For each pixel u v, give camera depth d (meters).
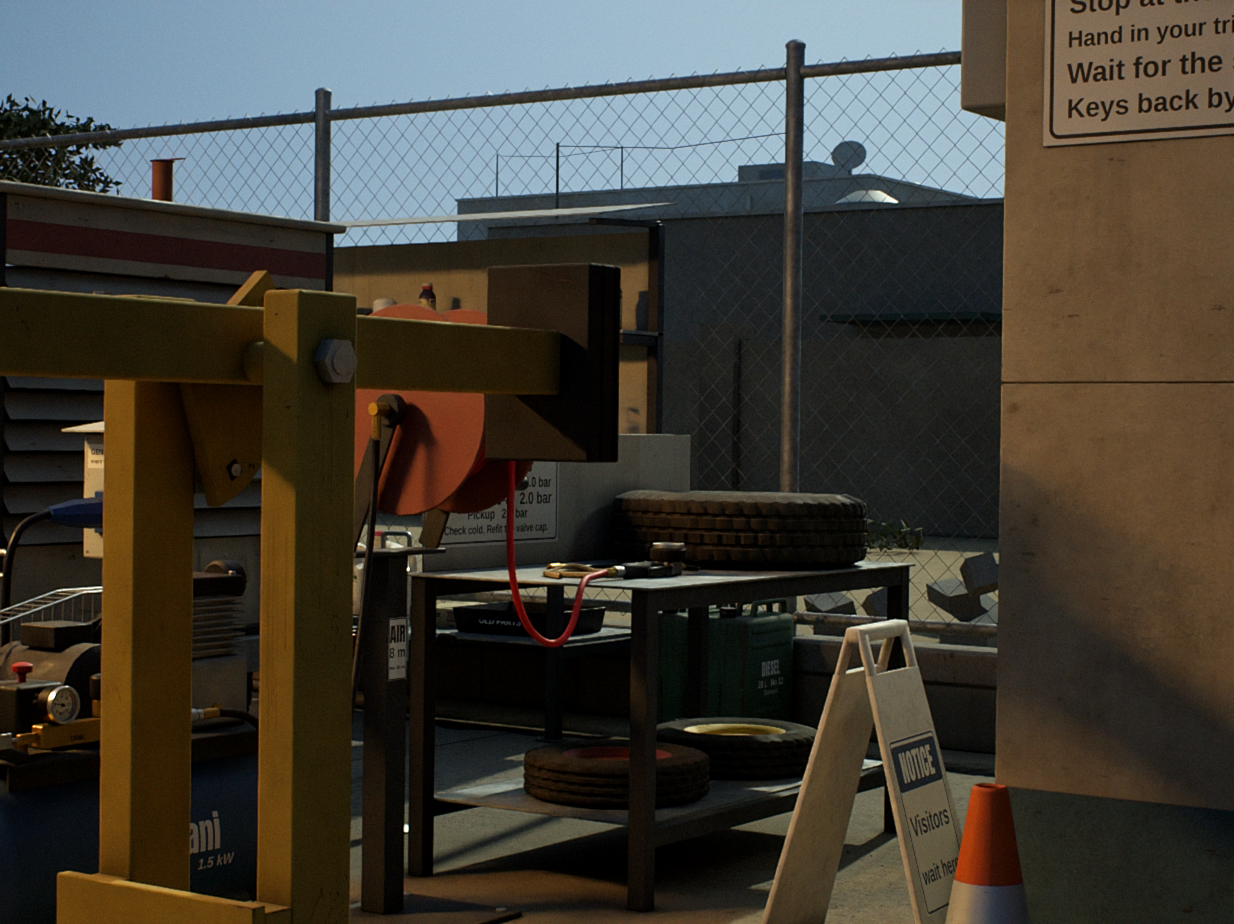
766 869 4.799
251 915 2.455
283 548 2.514
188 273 4.790
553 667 6.725
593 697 7.386
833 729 3.987
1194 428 2.972
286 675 2.512
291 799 2.508
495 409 3.183
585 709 7.404
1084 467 3.060
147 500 2.662
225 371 2.563
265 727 2.530
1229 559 2.946
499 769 6.168
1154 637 3.004
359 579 7.633
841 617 6.951
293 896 2.509
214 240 4.854
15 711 3.281
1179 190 2.983
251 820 3.645
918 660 6.704
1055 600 3.085
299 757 2.510
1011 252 3.120
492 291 3.186
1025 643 3.110
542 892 4.528
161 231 4.722
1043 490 3.094
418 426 4.121
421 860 4.665
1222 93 2.945
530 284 3.147
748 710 6.653
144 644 2.662
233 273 4.905
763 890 4.577
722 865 4.837
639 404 7.238
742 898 4.495
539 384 3.073
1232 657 2.944
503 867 4.782
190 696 2.728
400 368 2.824
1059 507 3.081
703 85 7.238
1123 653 3.029
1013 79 3.118
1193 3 2.967
